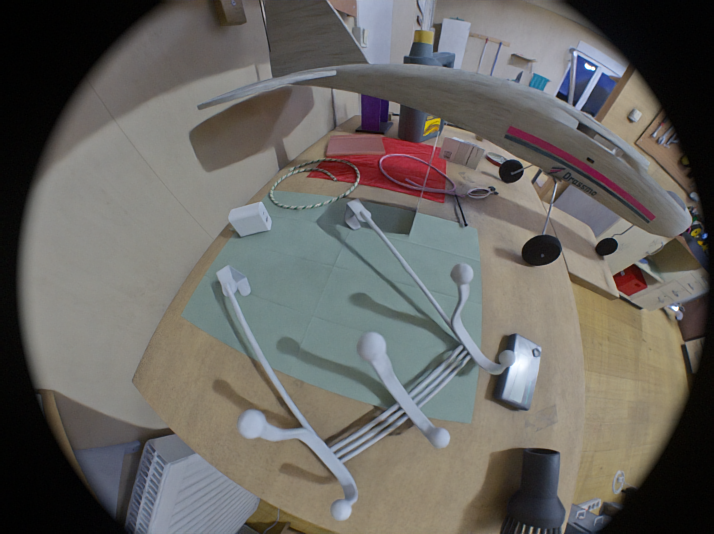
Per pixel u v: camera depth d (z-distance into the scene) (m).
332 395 0.171
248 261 0.252
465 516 0.099
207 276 0.240
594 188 0.166
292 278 0.237
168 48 0.078
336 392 0.172
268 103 0.269
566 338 0.186
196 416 0.147
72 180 0.062
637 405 0.536
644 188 0.109
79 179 0.068
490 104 0.161
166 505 0.109
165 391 0.155
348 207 0.247
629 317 0.908
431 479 0.125
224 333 0.199
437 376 0.178
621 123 0.443
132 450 0.129
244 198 0.326
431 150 0.430
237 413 0.155
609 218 0.646
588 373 0.758
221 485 0.253
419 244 0.263
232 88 0.189
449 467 0.130
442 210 0.303
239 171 0.287
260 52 0.186
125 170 0.113
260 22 0.145
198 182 0.219
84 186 0.076
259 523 0.459
